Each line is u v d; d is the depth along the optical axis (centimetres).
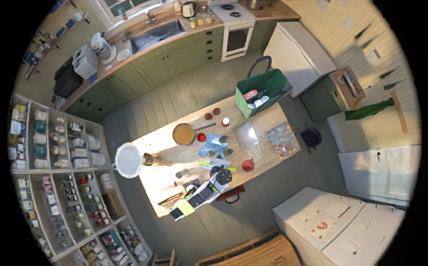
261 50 223.6
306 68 148.4
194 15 134.1
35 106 66.7
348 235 58.1
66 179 93.1
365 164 133.9
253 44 199.2
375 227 41.8
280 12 138.2
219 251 170.9
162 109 208.6
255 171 106.5
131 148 71.6
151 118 206.1
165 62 163.5
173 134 102.6
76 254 58.4
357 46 90.4
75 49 98.0
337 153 196.9
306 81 160.7
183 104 210.1
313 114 192.2
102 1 71.0
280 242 134.0
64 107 114.7
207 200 48.8
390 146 87.2
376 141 112.3
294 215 135.2
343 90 121.0
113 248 116.7
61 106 115.0
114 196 166.4
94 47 93.1
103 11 81.2
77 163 120.7
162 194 102.5
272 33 179.8
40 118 73.8
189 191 79.1
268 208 183.9
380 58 66.4
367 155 127.3
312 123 207.4
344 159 181.4
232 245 173.1
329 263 52.3
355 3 53.4
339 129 186.8
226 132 111.6
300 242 103.9
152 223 177.7
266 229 177.6
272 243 140.6
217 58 205.9
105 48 114.5
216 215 182.4
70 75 95.3
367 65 90.0
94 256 80.2
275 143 108.1
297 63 159.4
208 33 142.2
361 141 142.7
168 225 178.0
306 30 144.7
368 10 44.5
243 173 106.2
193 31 130.1
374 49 68.6
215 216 182.1
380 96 88.1
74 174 115.4
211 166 62.1
